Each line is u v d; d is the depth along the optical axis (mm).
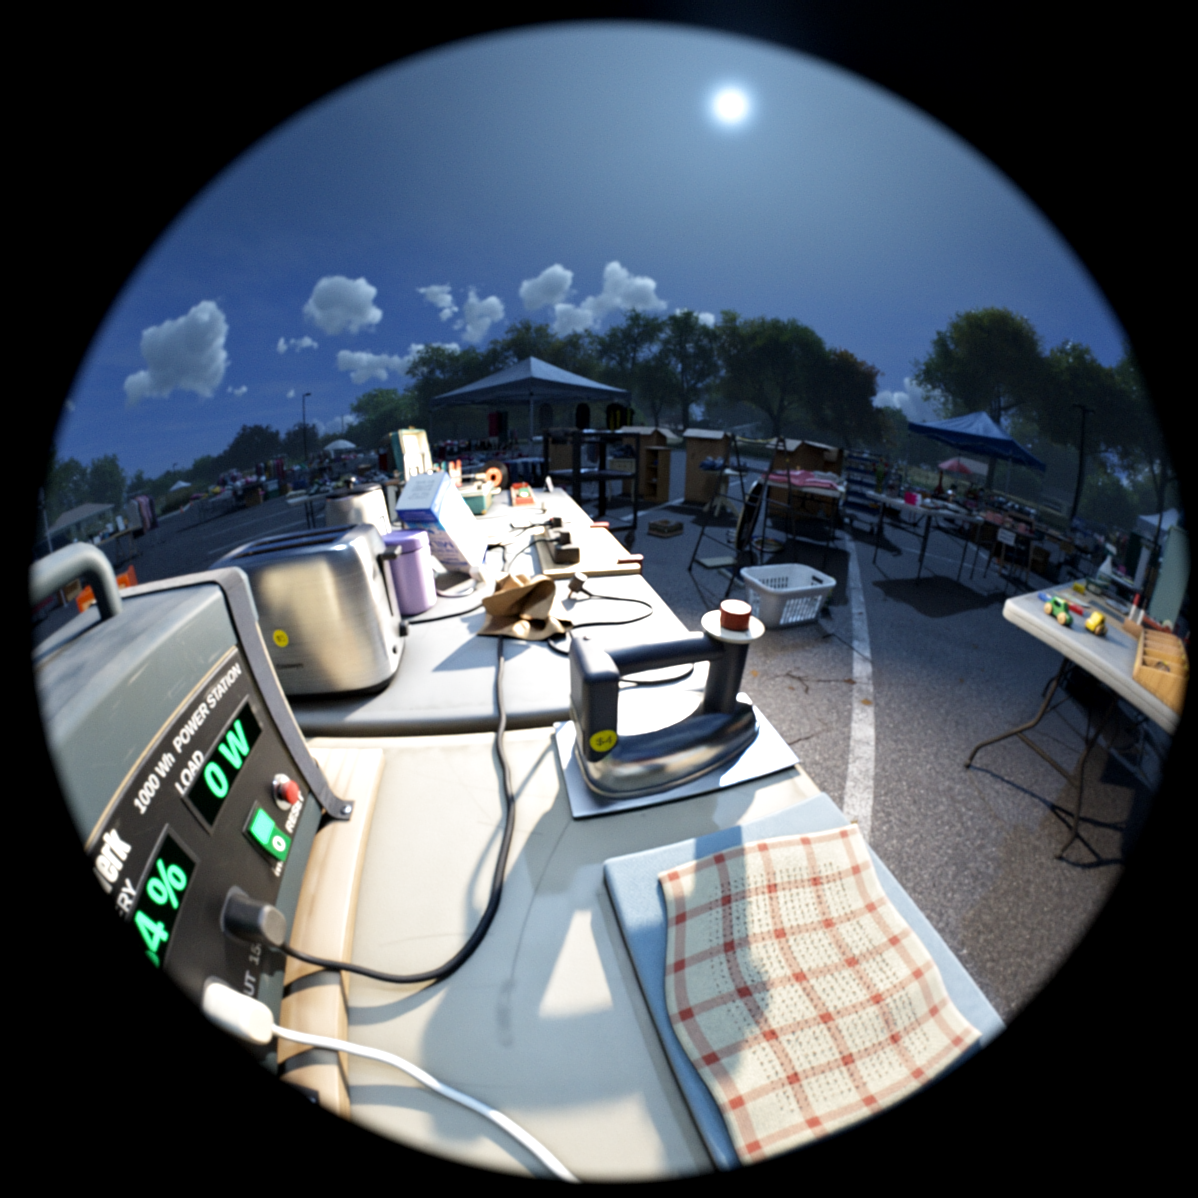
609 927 210
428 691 456
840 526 5287
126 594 134
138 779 69
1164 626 426
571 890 238
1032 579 3617
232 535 5237
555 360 39567
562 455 7846
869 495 3266
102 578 96
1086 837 501
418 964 163
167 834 74
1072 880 404
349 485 631
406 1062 88
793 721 1485
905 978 115
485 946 187
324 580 364
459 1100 74
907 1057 63
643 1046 125
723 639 315
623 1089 97
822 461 5229
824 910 184
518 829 288
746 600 2372
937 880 693
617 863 242
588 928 209
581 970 178
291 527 5262
